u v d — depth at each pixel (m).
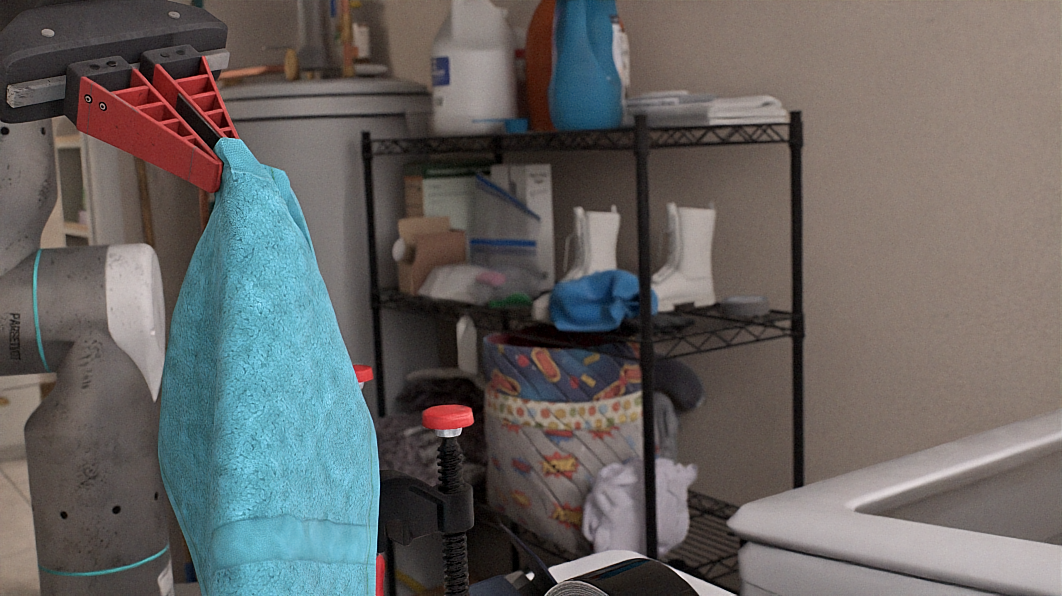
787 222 2.008
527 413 1.889
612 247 2.020
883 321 1.860
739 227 2.106
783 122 1.837
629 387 1.899
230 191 0.515
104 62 0.541
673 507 1.826
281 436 0.494
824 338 1.967
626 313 1.780
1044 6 1.575
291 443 0.499
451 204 2.442
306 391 0.515
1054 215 1.597
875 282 1.865
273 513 0.480
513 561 2.711
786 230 2.012
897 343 1.842
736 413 2.166
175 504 0.582
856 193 1.877
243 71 2.594
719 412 2.204
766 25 1.998
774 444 2.092
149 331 1.066
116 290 1.053
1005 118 1.642
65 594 1.077
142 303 1.057
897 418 1.858
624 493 1.774
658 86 2.246
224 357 0.495
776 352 2.064
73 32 0.542
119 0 0.577
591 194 2.459
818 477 2.013
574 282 1.834
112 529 1.075
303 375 0.515
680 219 1.996
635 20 2.281
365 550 0.552
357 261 2.543
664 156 2.254
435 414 0.592
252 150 2.516
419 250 2.301
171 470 0.575
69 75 0.533
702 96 1.971
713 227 2.024
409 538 0.584
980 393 1.726
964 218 1.716
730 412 2.179
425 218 2.388
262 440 0.486
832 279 1.939
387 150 2.559
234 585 0.462
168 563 1.139
